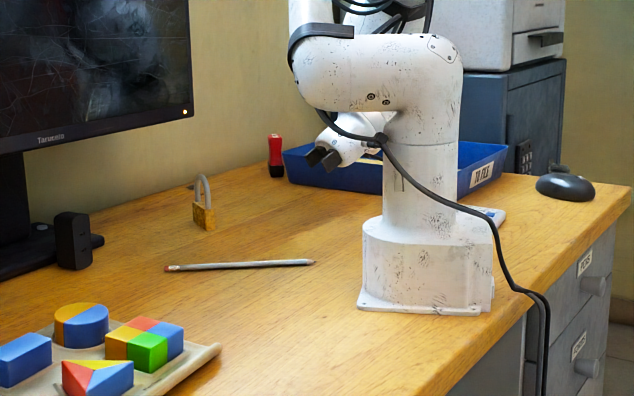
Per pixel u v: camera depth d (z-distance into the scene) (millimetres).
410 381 695
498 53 1577
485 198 1290
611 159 2518
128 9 1030
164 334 714
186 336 792
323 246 1062
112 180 1275
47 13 926
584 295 1243
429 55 803
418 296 836
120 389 655
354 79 800
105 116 1019
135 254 1040
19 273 963
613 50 2444
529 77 1702
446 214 846
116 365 656
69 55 960
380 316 833
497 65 1583
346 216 1199
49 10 928
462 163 1476
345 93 806
